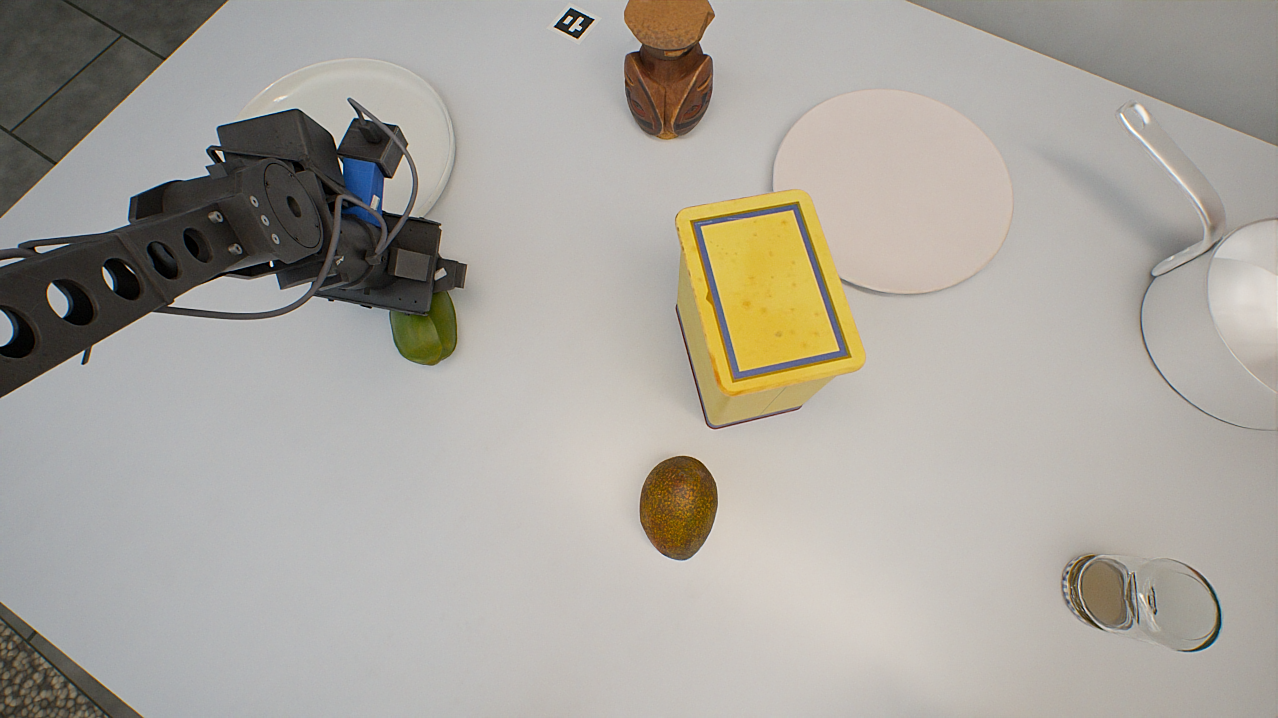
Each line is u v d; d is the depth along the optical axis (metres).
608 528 0.516
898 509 0.518
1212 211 0.501
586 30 0.697
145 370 0.569
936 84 0.665
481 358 0.568
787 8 0.704
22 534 0.522
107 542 0.519
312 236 0.351
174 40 1.706
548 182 0.631
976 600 0.493
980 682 0.474
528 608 0.496
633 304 0.584
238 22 0.709
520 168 0.637
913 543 0.508
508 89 0.671
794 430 0.541
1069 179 0.622
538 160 0.640
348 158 0.448
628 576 0.503
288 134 0.380
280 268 0.378
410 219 0.490
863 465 0.530
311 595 0.502
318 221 0.365
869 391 0.552
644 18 0.526
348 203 0.442
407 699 0.476
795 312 0.394
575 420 0.547
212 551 0.515
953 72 0.670
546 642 0.488
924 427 0.540
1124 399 0.546
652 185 0.628
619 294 0.588
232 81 0.681
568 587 0.501
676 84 0.570
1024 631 0.485
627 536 0.514
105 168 0.645
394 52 0.691
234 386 0.563
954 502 0.519
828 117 0.633
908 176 0.613
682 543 0.459
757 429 0.542
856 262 0.580
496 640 0.489
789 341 0.388
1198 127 0.641
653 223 0.613
